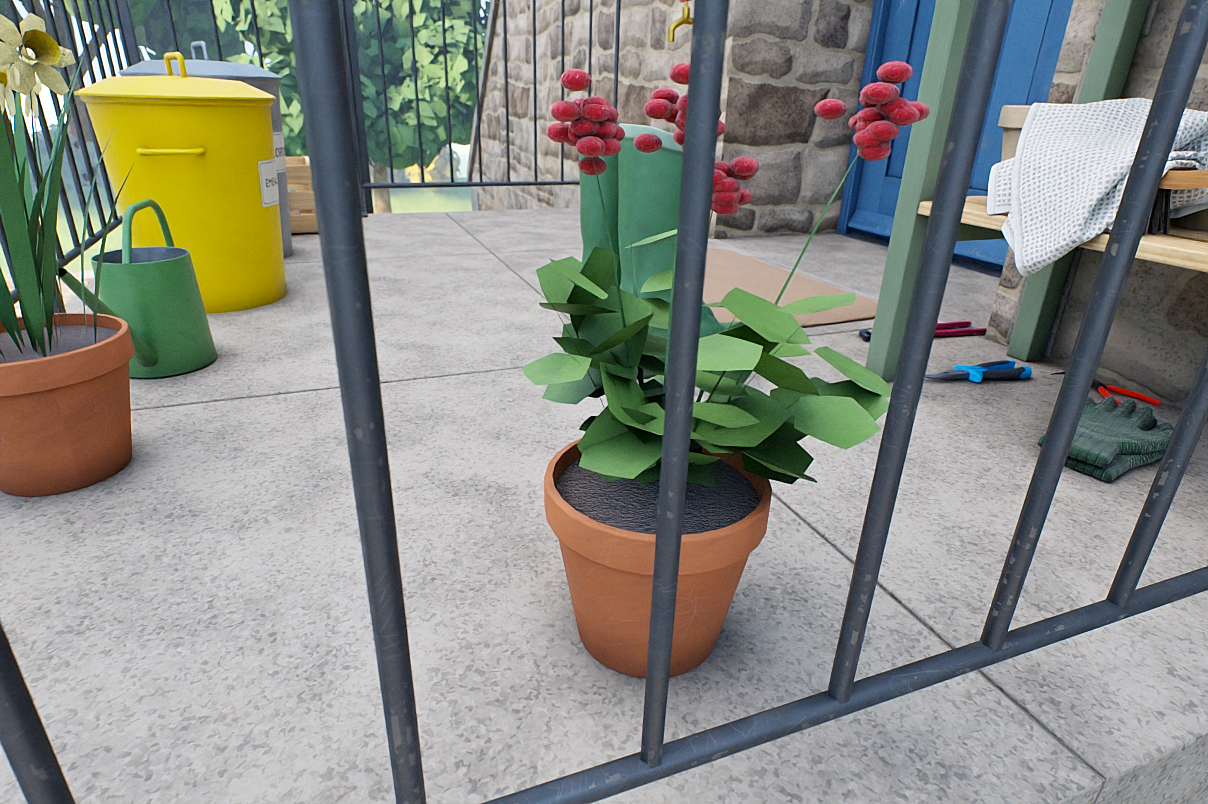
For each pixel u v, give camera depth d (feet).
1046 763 1.520
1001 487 2.628
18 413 2.213
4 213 1.976
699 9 0.675
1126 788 1.549
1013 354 4.001
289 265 5.626
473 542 2.213
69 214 4.333
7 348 2.381
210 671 1.695
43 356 2.321
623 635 1.637
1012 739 1.576
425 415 3.076
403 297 4.839
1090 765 1.531
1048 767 1.511
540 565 2.114
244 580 2.012
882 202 7.207
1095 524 2.409
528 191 13.280
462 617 1.895
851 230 7.679
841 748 1.542
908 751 1.539
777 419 1.534
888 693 1.255
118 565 2.059
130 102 3.769
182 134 3.902
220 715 1.578
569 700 1.644
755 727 1.162
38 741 0.714
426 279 5.325
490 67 14.753
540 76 11.764
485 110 15.631
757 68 6.673
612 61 8.998
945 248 0.897
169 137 3.885
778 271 5.804
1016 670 1.771
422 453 2.751
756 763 1.501
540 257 6.165
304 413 3.061
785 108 6.943
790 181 7.289
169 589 1.967
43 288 2.248
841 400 1.490
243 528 2.250
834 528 2.342
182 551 2.130
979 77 0.816
